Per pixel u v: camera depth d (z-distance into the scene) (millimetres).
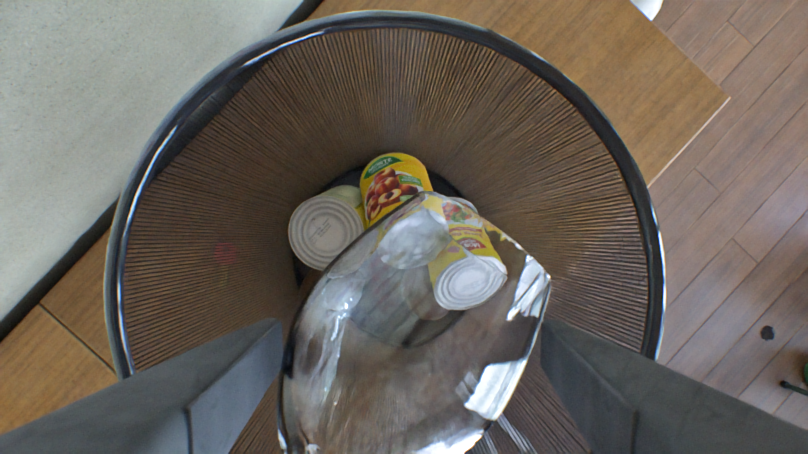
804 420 1562
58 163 461
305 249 499
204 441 110
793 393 1561
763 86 1551
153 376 118
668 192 1543
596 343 145
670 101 614
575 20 610
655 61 613
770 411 1558
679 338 1547
